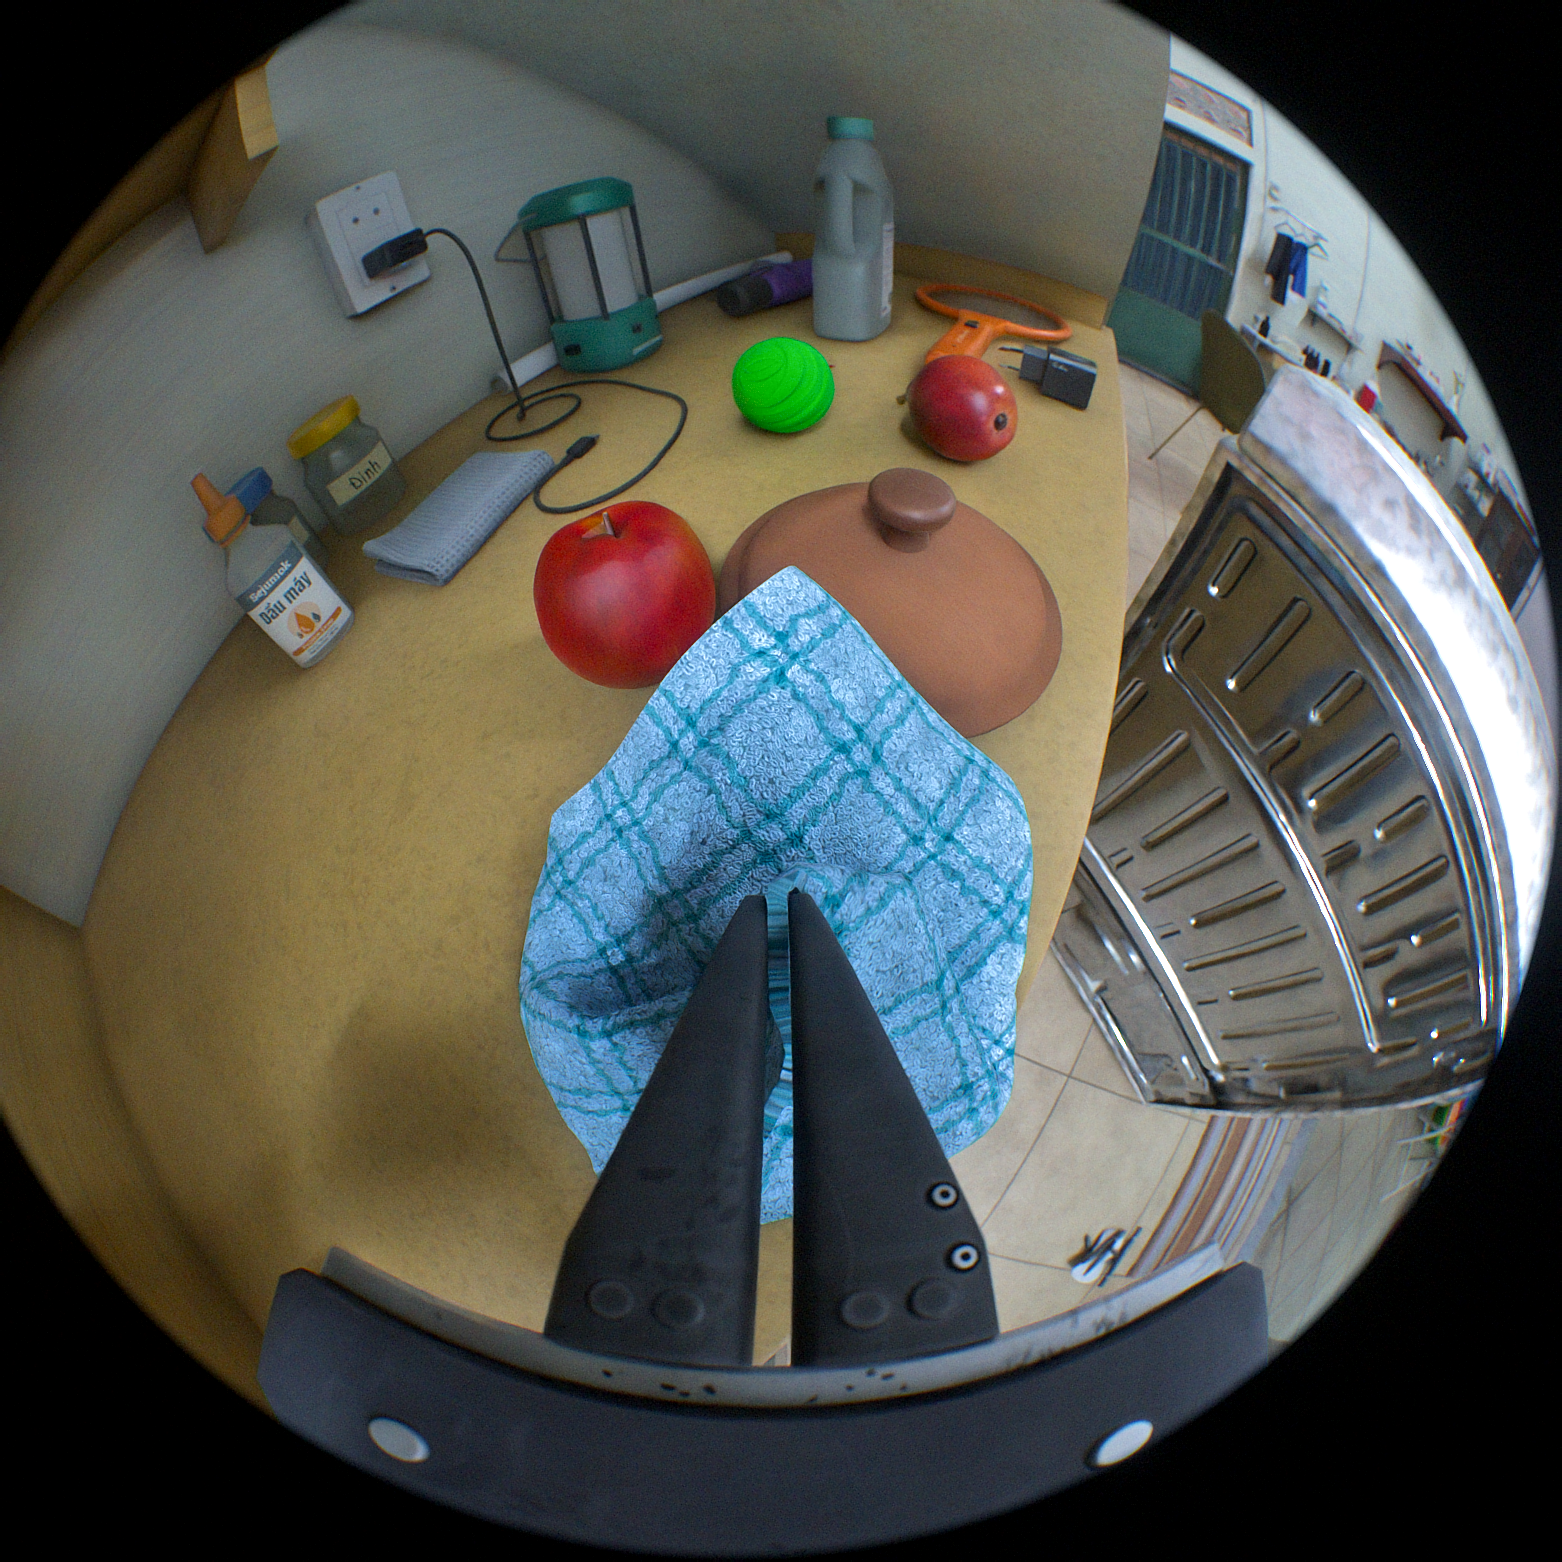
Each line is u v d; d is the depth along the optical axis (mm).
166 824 206
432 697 223
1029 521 246
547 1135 130
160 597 220
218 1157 102
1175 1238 411
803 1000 66
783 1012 82
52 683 131
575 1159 126
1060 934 761
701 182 430
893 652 178
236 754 225
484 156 222
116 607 181
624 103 248
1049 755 179
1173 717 416
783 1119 95
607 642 167
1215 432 1880
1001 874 135
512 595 251
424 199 219
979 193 320
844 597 186
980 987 127
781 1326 88
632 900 147
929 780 145
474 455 313
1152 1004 573
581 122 253
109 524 148
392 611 261
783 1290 97
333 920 172
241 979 156
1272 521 230
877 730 144
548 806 190
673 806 142
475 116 174
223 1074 129
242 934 168
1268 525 233
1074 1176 596
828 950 75
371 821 194
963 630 176
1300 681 250
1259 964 346
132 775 230
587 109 241
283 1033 145
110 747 203
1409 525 99
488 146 215
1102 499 255
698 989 69
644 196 392
